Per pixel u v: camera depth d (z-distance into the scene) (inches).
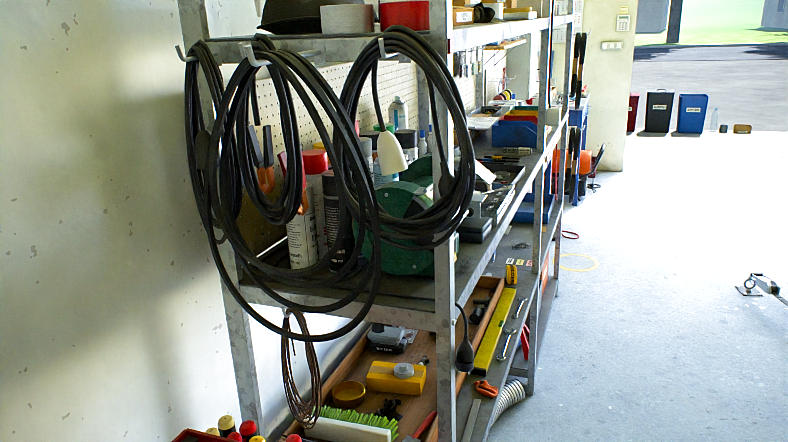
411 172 53.80
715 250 163.90
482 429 61.55
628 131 325.58
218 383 55.61
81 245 39.90
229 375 57.18
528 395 105.58
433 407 64.87
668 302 136.38
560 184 132.20
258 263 38.75
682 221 186.97
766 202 201.08
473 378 70.24
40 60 36.02
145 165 44.77
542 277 128.08
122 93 42.15
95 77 39.88
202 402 53.57
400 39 35.09
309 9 45.15
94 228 40.80
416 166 53.42
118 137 42.13
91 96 39.70
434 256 41.84
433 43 36.94
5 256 34.92
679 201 206.13
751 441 92.11
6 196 34.68
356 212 41.17
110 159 41.62
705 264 155.39
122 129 42.41
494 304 84.77
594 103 241.53
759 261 155.72
